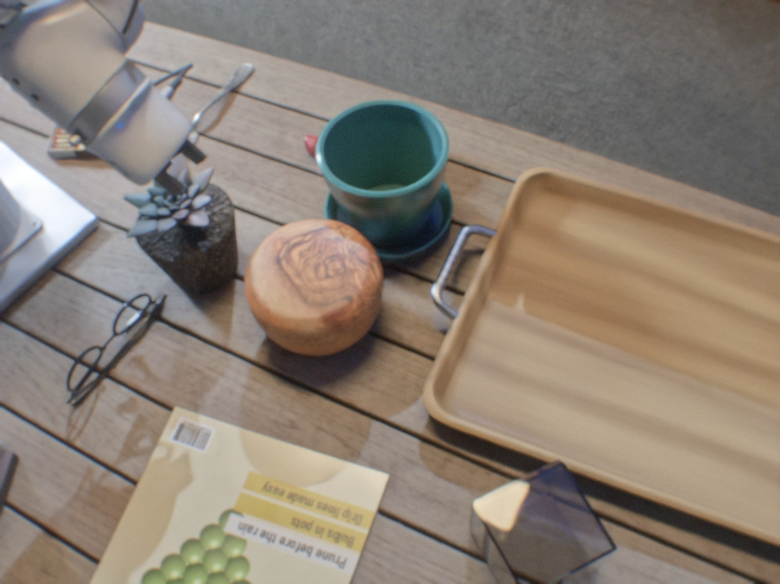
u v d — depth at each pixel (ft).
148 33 3.264
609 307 2.352
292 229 2.260
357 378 2.316
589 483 2.085
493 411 2.207
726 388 2.177
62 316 2.519
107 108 1.876
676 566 1.943
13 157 2.864
